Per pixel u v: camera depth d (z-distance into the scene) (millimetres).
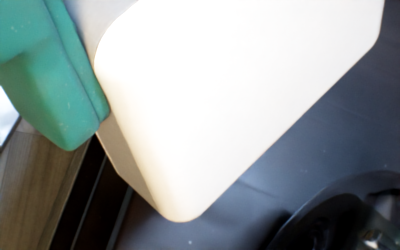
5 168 841
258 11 131
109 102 124
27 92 113
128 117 126
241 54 136
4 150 846
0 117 716
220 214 235
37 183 848
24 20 100
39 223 837
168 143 137
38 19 102
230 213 236
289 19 142
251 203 239
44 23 103
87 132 122
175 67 121
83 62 114
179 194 156
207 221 233
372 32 183
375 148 258
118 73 114
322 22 155
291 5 139
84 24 114
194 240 230
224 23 124
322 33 159
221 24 124
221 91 139
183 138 140
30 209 838
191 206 164
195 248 229
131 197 228
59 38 107
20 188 841
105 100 122
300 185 246
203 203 168
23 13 99
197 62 126
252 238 236
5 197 833
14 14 98
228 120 150
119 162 163
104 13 113
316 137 252
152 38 113
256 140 169
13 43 101
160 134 132
